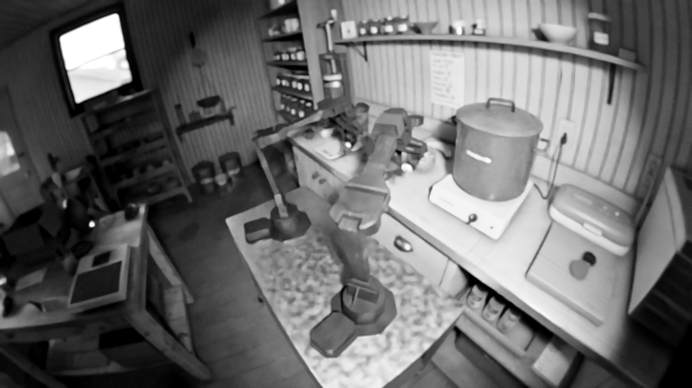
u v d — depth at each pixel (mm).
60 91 2128
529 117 542
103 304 609
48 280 700
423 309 596
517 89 758
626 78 280
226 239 2137
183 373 1000
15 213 2073
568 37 414
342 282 770
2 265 682
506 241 552
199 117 3010
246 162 3461
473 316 635
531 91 698
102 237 1008
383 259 821
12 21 1206
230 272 1770
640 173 261
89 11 2020
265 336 1243
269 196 2678
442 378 763
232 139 3279
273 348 1162
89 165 2351
